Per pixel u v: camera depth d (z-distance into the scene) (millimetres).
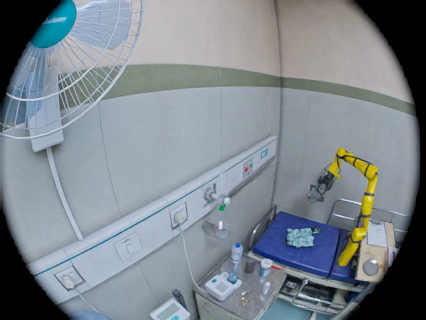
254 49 1119
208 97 861
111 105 519
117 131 556
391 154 1052
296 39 1342
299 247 1266
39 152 358
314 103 1447
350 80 1165
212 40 801
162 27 581
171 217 760
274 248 1302
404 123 891
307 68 1385
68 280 377
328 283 948
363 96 1125
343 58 1135
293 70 1473
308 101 1477
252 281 1019
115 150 563
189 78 745
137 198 665
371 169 870
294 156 1713
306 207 1755
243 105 1118
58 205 422
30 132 300
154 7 522
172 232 780
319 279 1004
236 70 992
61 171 424
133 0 449
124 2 428
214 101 900
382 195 1171
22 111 291
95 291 529
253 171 1301
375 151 1167
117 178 586
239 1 889
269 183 1791
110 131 536
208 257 1174
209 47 798
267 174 1686
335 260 1048
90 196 513
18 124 287
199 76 786
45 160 377
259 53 1182
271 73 1391
